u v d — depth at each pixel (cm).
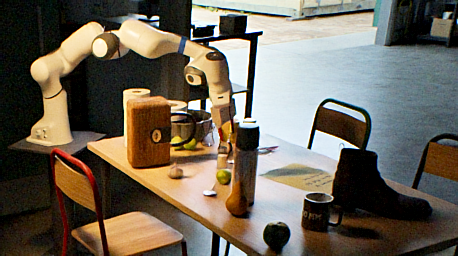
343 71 714.8
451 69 696.1
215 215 192.8
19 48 339.7
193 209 197.8
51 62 257.7
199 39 401.1
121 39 237.9
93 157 478.8
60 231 297.9
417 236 173.2
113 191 412.7
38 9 329.2
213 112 233.5
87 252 334.5
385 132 499.4
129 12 497.1
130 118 226.9
